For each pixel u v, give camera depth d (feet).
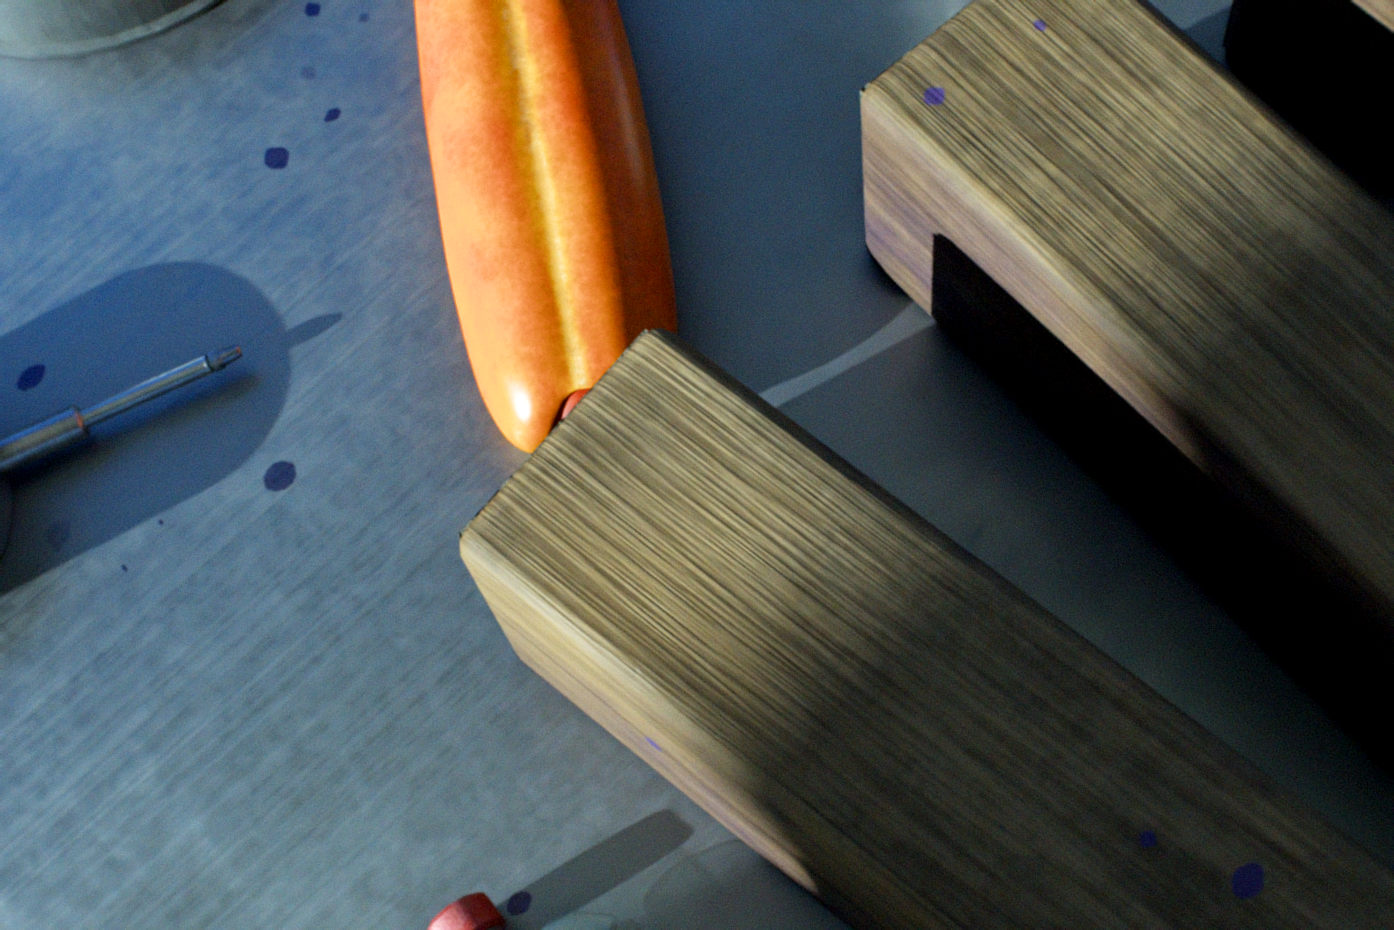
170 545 1.559
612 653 1.266
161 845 1.479
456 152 1.550
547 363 1.487
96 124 1.693
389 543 1.547
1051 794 1.215
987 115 1.374
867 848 1.213
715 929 1.431
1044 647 1.246
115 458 1.587
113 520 1.569
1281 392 1.291
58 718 1.518
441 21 1.589
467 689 1.503
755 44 1.672
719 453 1.305
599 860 1.453
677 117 1.654
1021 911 1.193
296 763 1.493
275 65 1.699
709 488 1.297
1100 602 1.491
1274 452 1.278
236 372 1.605
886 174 1.439
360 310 1.615
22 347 1.626
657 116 1.656
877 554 1.274
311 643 1.524
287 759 1.495
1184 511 1.413
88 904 1.468
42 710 1.521
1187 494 1.388
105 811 1.491
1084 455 1.497
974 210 1.361
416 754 1.489
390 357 1.599
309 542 1.552
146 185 1.669
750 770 1.236
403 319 1.610
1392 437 1.276
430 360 1.596
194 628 1.535
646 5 1.692
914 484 1.533
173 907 1.463
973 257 1.413
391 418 1.582
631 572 1.282
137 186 1.669
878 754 1.231
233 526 1.560
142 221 1.658
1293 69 1.558
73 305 1.636
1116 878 1.196
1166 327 1.312
